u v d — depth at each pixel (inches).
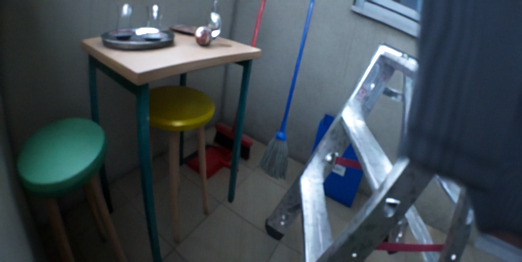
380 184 17.20
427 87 4.22
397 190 16.10
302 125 58.54
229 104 67.53
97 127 20.38
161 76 18.81
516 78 2.94
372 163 20.96
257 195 47.26
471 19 3.31
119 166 38.66
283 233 38.09
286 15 53.55
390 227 17.38
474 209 4.63
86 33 25.52
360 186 54.92
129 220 32.73
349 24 47.42
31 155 13.11
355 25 46.86
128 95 37.02
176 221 31.43
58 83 23.03
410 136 4.65
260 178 52.21
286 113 51.75
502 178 3.72
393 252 38.86
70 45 23.44
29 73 17.84
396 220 17.11
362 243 18.06
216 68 60.54
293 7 52.27
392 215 16.93
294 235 40.29
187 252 31.97
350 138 25.80
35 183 11.36
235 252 34.55
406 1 284.21
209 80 59.31
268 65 58.94
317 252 23.30
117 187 37.43
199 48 27.33
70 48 23.58
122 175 39.84
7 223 5.99
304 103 56.92
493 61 3.20
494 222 3.81
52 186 12.33
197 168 47.86
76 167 14.87
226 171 51.34
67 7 21.03
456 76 3.72
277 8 54.11
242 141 55.00
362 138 25.53
